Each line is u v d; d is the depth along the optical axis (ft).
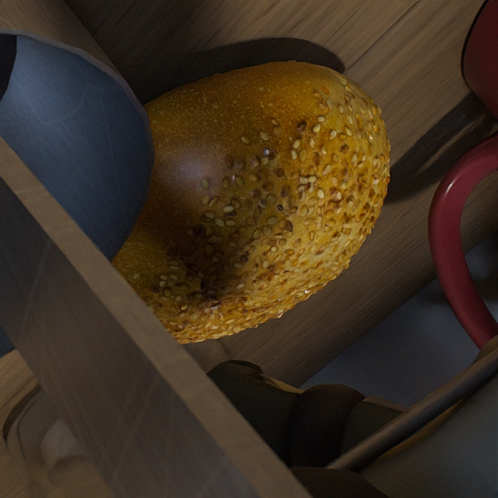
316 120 0.625
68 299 0.202
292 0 0.638
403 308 1.320
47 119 0.543
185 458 0.170
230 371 0.482
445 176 0.863
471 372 0.339
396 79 0.787
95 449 0.210
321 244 0.651
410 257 1.137
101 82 0.473
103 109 0.490
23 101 0.548
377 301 1.211
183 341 0.713
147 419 0.181
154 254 0.622
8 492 1.161
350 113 0.645
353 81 0.685
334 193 0.634
